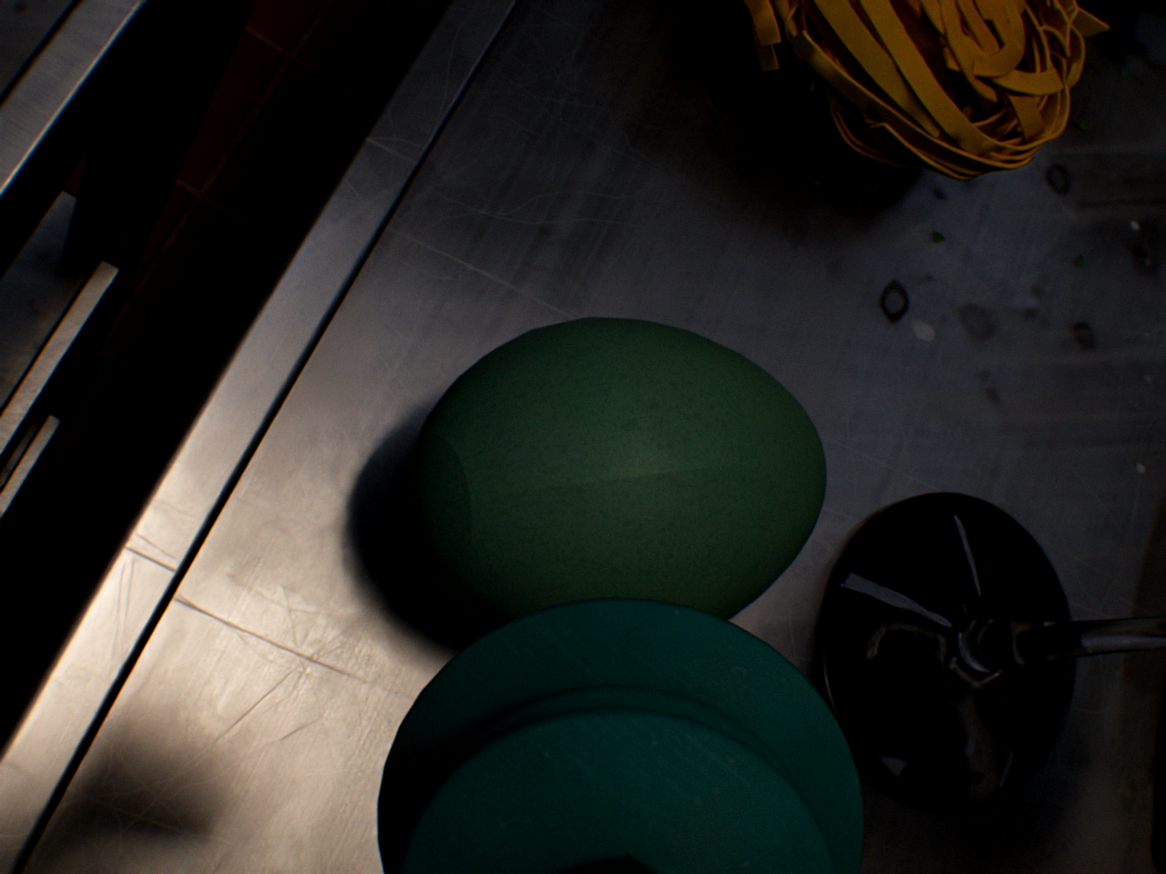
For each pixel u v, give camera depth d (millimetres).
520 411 214
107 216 503
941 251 325
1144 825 317
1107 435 337
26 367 546
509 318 274
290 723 240
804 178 312
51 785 194
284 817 236
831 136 318
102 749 226
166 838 227
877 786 288
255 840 233
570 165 287
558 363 219
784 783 78
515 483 211
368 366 260
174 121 412
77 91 215
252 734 237
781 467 228
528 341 228
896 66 280
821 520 295
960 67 283
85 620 201
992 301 329
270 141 1161
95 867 221
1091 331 341
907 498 306
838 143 318
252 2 371
